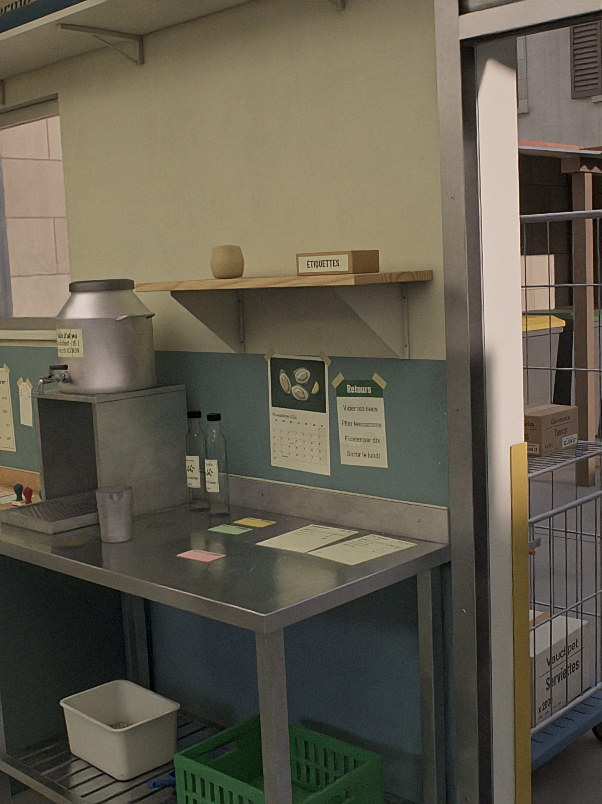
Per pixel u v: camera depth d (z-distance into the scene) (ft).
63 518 8.671
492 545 7.485
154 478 9.140
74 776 8.808
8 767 9.068
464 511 7.321
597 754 10.240
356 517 8.254
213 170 8.970
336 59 7.858
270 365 8.784
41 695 10.127
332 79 7.911
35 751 9.313
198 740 9.409
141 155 9.627
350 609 8.504
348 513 8.309
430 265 7.501
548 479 23.194
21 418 11.706
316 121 8.079
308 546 7.773
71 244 10.593
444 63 6.952
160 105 9.349
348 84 7.809
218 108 8.827
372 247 7.854
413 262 7.604
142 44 9.408
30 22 8.911
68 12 8.511
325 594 6.677
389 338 7.617
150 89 9.418
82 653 10.459
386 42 7.512
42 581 10.068
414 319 7.666
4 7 10.754
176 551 7.821
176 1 8.269
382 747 8.452
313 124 8.105
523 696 7.907
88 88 10.065
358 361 8.099
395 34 7.447
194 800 7.885
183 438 9.357
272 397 8.817
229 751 8.401
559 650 9.971
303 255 7.446
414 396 7.759
